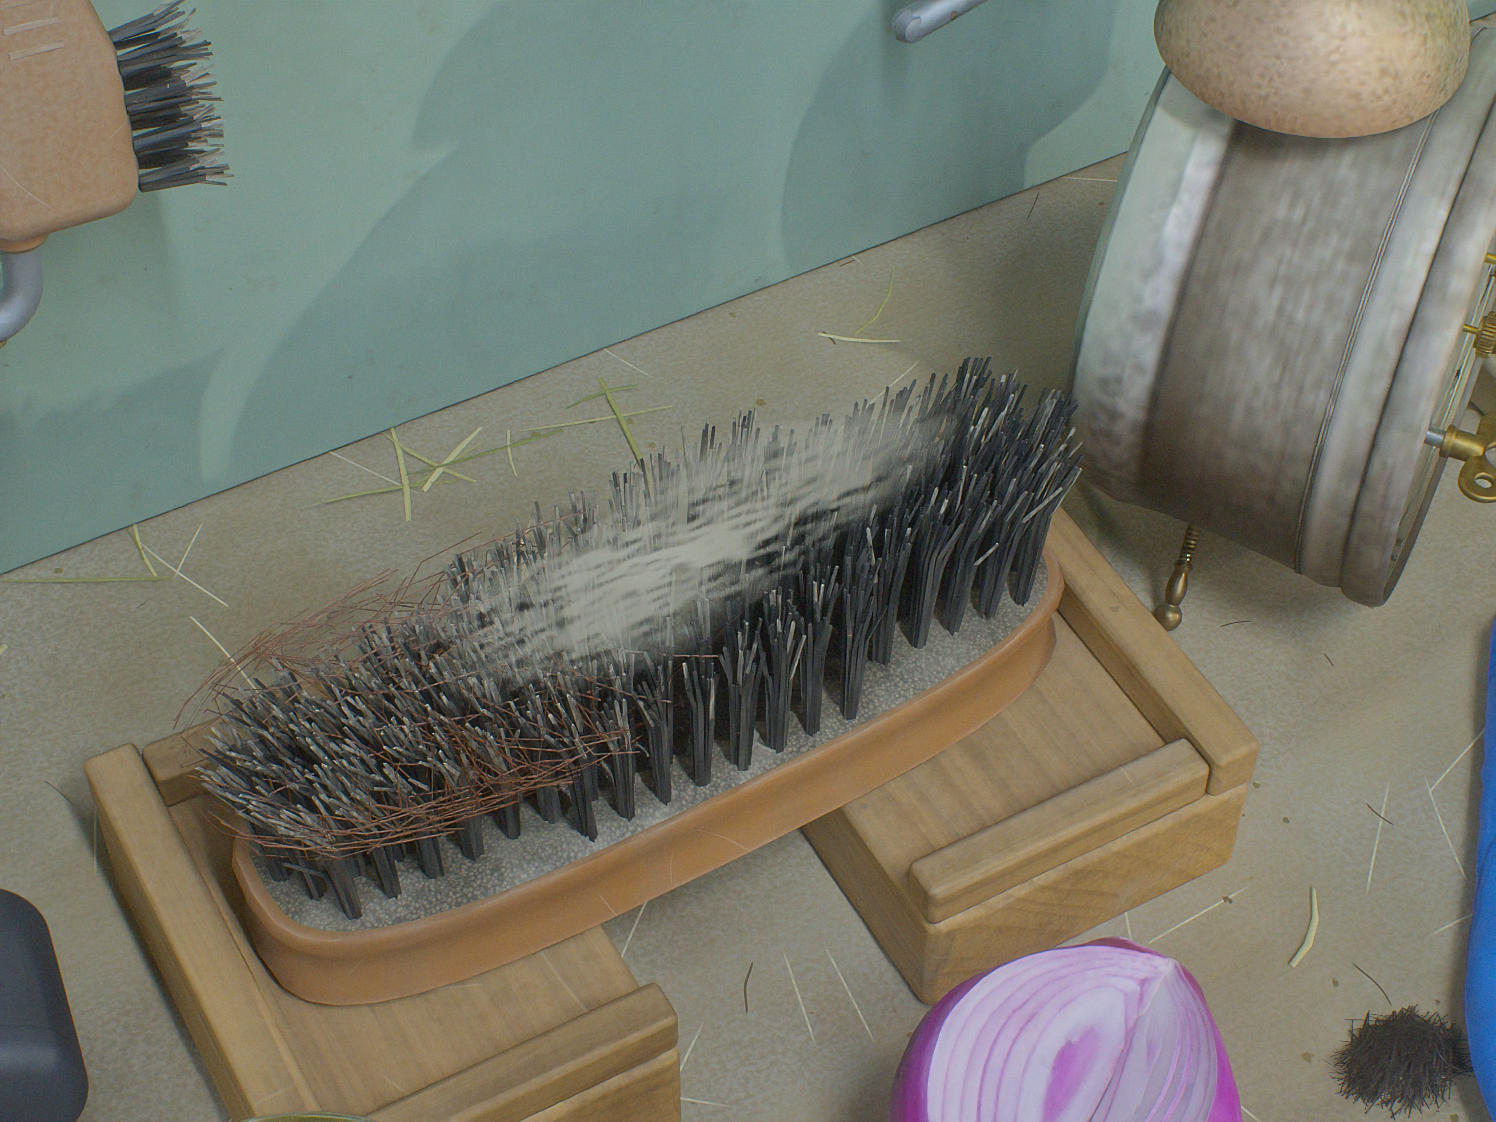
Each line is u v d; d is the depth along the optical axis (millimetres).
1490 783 642
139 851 583
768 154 727
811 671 571
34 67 525
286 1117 470
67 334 649
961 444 601
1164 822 609
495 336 722
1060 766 618
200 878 580
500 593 568
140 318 657
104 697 669
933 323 757
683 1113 595
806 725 585
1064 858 597
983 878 585
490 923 569
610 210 711
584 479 717
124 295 650
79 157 540
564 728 587
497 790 553
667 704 564
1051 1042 552
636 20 671
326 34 627
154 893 576
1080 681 634
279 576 695
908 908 596
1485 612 690
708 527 568
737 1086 600
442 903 559
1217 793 611
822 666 570
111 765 598
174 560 698
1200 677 617
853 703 586
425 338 709
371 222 673
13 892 631
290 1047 568
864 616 567
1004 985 551
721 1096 598
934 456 585
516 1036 571
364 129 652
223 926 571
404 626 554
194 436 692
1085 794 598
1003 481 590
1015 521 588
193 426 690
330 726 549
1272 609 690
